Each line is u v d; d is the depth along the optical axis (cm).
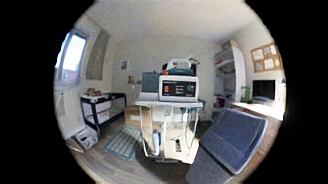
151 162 64.7
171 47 187.9
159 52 188.7
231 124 28.6
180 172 50.2
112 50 170.2
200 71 192.1
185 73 48.2
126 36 164.4
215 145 27.3
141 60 189.7
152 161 65.5
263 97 50.0
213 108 194.9
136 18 101.9
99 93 96.1
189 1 59.5
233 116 30.6
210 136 34.2
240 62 100.2
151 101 42.2
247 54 86.2
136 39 185.1
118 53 187.2
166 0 61.7
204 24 115.8
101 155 45.1
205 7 64.8
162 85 41.6
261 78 59.7
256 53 59.5
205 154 30.1
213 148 26.8
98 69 119.0
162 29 154.2
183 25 134.1
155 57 189.5
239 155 13.0
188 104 39.2
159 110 198.0
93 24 52.3
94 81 121.5
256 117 17.0
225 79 182.1
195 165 35.0
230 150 18.7
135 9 74.3
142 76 192.4
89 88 100.0
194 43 186.9
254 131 14.1
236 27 79.8
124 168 43.4
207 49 187.9
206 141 33.6
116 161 49.0
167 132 144.3
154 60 190.0
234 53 99.2
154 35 181.0
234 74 111.7
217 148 25.0
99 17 50.7
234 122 27.7
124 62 187.4
